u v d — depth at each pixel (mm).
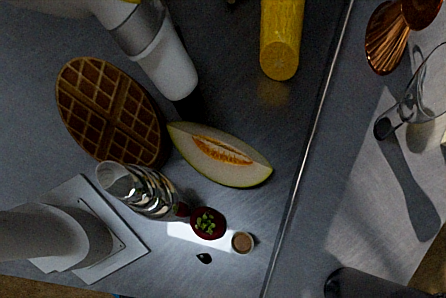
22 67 298
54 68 305
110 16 174
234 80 357
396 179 508
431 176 527
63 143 343
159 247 451
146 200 249
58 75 286
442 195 560
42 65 301
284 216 454
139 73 327
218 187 425
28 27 283
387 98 424
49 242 296
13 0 153
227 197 438
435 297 308
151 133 337
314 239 530
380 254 602
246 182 400
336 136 434
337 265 584
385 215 547
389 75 407
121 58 316
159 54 207
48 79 308
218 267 504
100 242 375
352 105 415
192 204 418
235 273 521
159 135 340
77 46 301
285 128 406
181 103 273
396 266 637
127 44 193
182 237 453
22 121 321
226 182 403
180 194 323
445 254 1778
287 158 431
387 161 483
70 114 306
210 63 341
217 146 335
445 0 375
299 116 403
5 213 256
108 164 208
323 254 557
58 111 325
